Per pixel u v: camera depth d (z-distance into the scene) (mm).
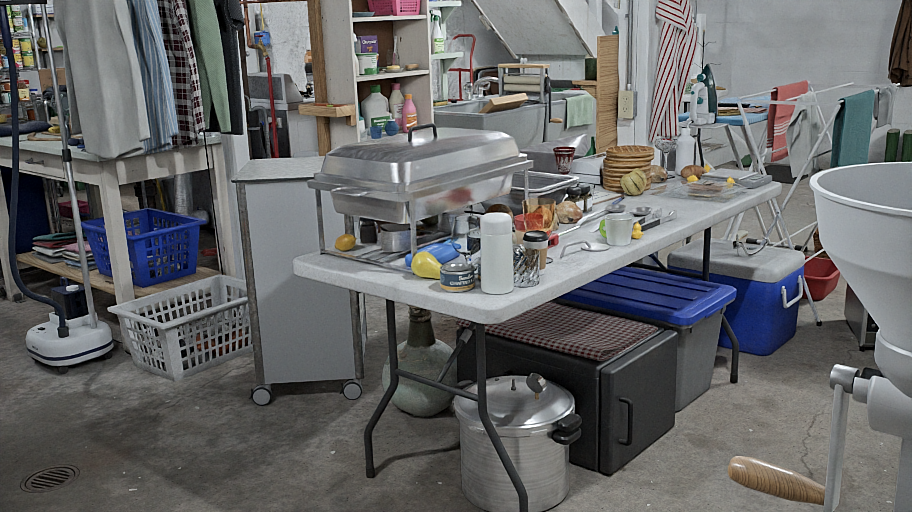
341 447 2985
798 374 3431
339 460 2899
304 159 3454
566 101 5425
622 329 2948
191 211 5894
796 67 7493
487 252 2086
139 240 3950
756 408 3160
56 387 3561
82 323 3823
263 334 3247
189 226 4103
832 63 7294
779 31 7517
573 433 2492
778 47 7554
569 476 2750
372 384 3481
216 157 4080
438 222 2843
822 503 770
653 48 3594
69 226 6364
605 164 3214
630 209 2927
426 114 5024
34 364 3810
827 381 3360
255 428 3145
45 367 3772
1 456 3008
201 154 4028
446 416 3185
